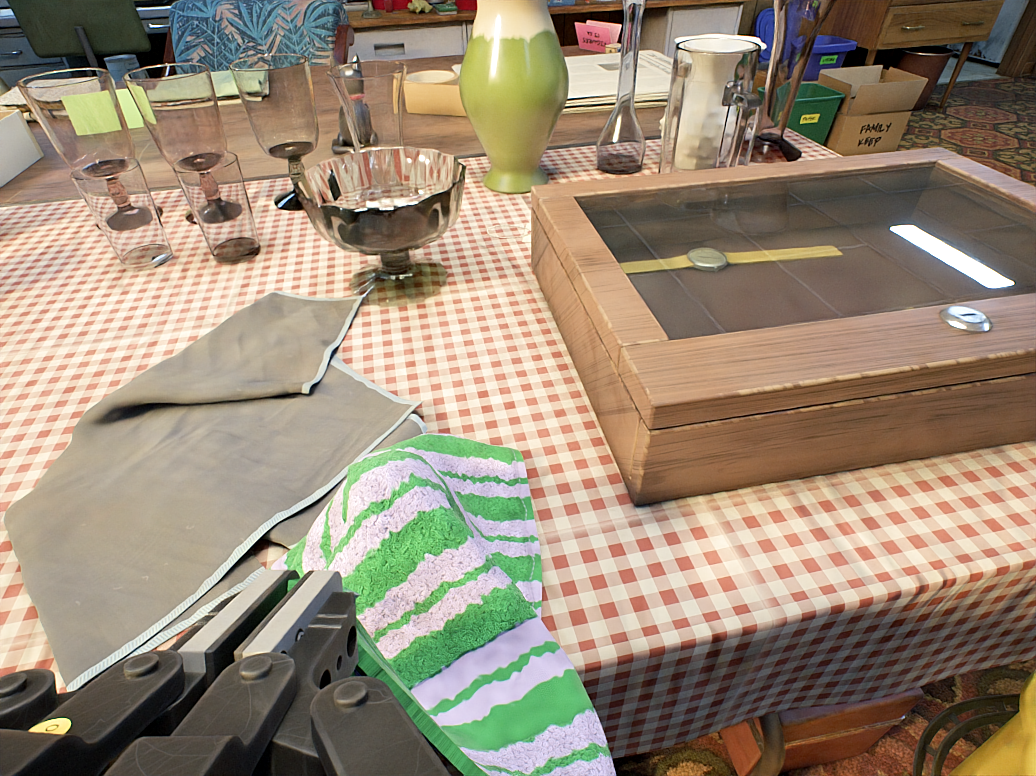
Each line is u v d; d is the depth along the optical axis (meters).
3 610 0.297
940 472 0.348
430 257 0.576
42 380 0.444
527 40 0.584
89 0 1.889
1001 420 0.342
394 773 0.074
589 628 0.281
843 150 2.773
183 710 0.097
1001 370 0.312
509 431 0.386
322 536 0.230
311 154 0.828
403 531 0.210
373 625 0.210
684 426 0.298
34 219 0.681
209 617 0.123
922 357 0.304
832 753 0.836
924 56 3.133
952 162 0.514
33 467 0.374
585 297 0.376
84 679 0.264
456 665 0.213
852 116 2.672
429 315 0.496
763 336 0.323
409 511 0.212
